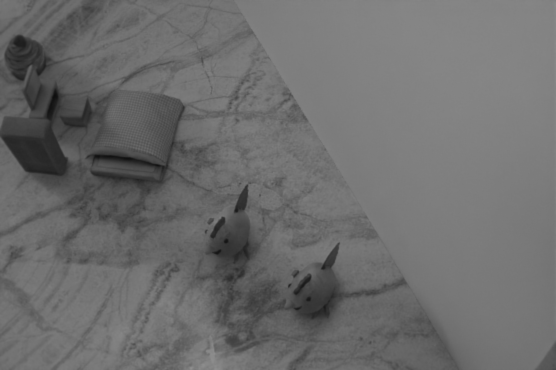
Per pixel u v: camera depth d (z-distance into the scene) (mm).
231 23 1344
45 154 1184
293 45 1141
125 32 1350
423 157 856
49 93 1255
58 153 1199
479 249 817
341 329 1103
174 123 1246
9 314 1140
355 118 1021
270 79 1289
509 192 694
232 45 1323
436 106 764
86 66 1325
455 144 761
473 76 663
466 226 824
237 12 1353
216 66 1307
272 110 1263
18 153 1194
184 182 1217
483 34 615
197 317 1123
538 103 582
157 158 1203
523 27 554
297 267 1147
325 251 1155
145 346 1108
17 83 1320
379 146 980
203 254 1164
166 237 1179
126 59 1325
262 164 1222
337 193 1194
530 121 605
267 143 1238
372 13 811
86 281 1156
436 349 1081
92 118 1278
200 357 1097
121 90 1267
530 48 558
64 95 1302
